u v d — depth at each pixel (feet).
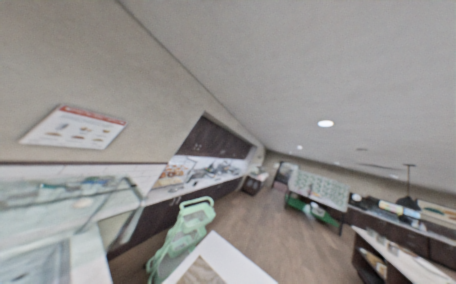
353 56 1.541
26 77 1.325
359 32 1.283
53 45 1.398
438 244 8.679
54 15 1.348
